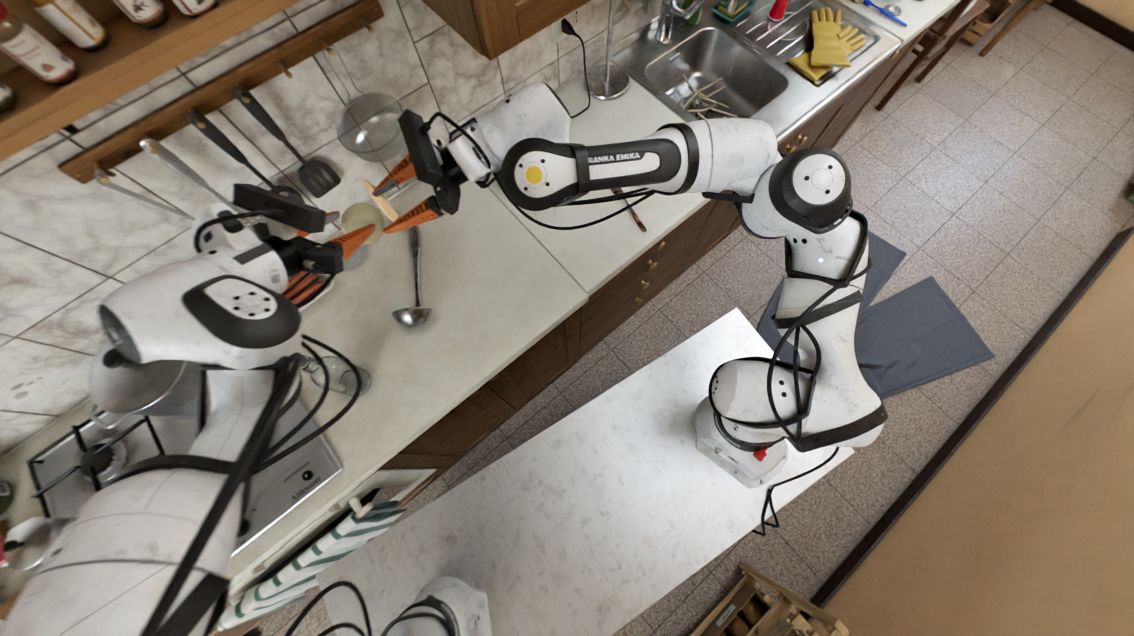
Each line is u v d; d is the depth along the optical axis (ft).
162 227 2.751
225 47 2.284
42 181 2.174
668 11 4.199
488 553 2.940
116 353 2.565
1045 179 7.240
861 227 2.002
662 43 4.505
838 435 1.988
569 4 2.262
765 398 2.020
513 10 2.065
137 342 1.344
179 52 1.877
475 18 2.038
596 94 4.220
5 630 0.789
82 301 2.749
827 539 5.433
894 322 6.387
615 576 2.872
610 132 4.097
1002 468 4.660
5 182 2.078
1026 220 6.970
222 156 2.681
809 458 3.099
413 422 3.190
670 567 2.882
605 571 2.884
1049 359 5.611
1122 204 7.033
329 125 3.004
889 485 5.633
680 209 3.776
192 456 1.165
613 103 4.223
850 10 4.611
